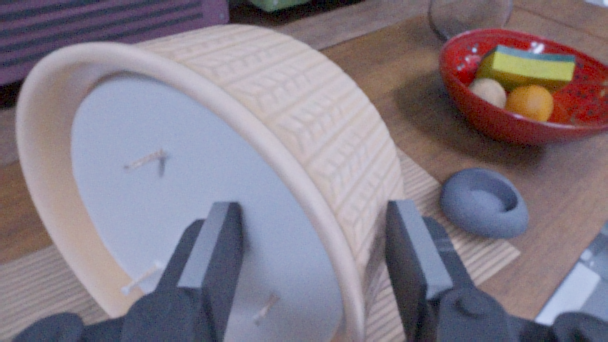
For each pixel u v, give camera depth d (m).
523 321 0.074
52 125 0.130
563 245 0.332
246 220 0.116
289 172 0.080
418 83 0.510
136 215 0.145
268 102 0.093
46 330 0.067
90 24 0.393
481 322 0.068
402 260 0.094
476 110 0.373
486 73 0.425
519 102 0.413
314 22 0.629
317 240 0.105
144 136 0.120
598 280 0.316
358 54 0.559
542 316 0.291
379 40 0.595
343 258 0.084
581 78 0.441
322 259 0.108
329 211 0.083
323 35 0.596
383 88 0.497
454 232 0.332
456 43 0.459
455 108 0.473
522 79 0.419
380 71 0.527
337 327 0.118
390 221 0.108
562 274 0.311
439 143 0.423
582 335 0.064
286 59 0.113
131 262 0.166
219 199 0.117
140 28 0.428
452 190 0.326
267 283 0.125
